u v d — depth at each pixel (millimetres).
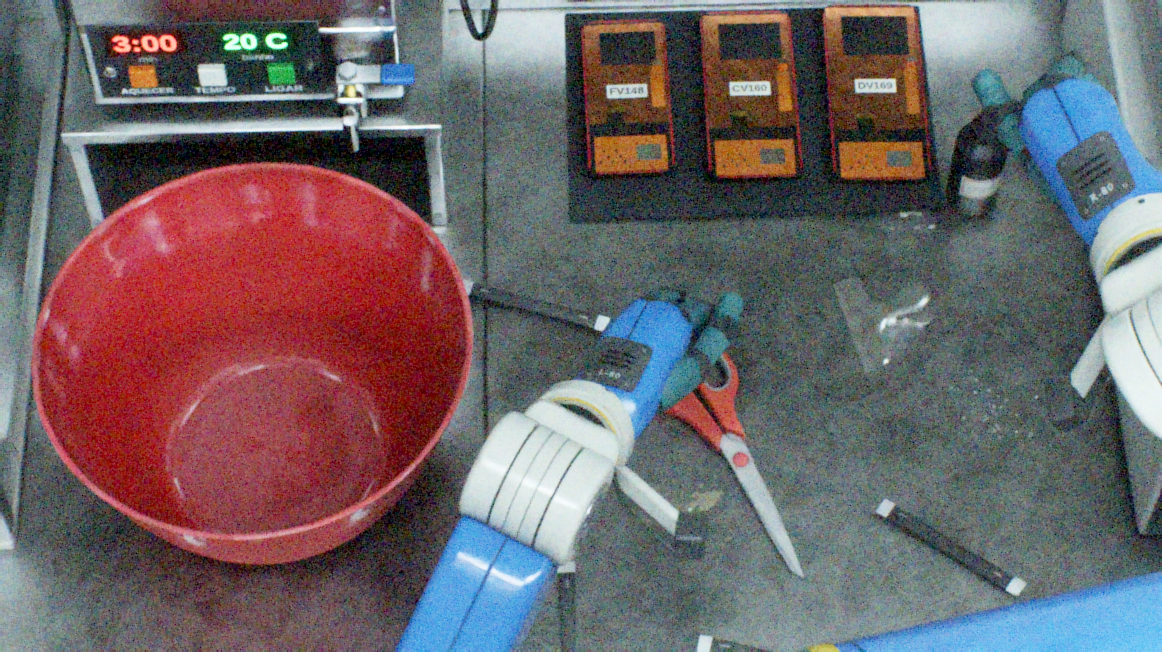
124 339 1768
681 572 1745
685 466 1788
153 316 1783
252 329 1823
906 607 1729
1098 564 1745
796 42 1978
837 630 1721
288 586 1742
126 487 1730
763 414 1810
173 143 1940
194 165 1929
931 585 1738
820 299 1860
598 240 1889
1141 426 1722
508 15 2002
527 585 1461
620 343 1583
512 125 1946
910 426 1804
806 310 1856
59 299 1698
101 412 1744
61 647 1719
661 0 2000
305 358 1827
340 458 1788
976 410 1810
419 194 1913
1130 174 1363
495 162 1928
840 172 1891
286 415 1807
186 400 1809
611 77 1939
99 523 1769
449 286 1707
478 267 1878
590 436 1516
